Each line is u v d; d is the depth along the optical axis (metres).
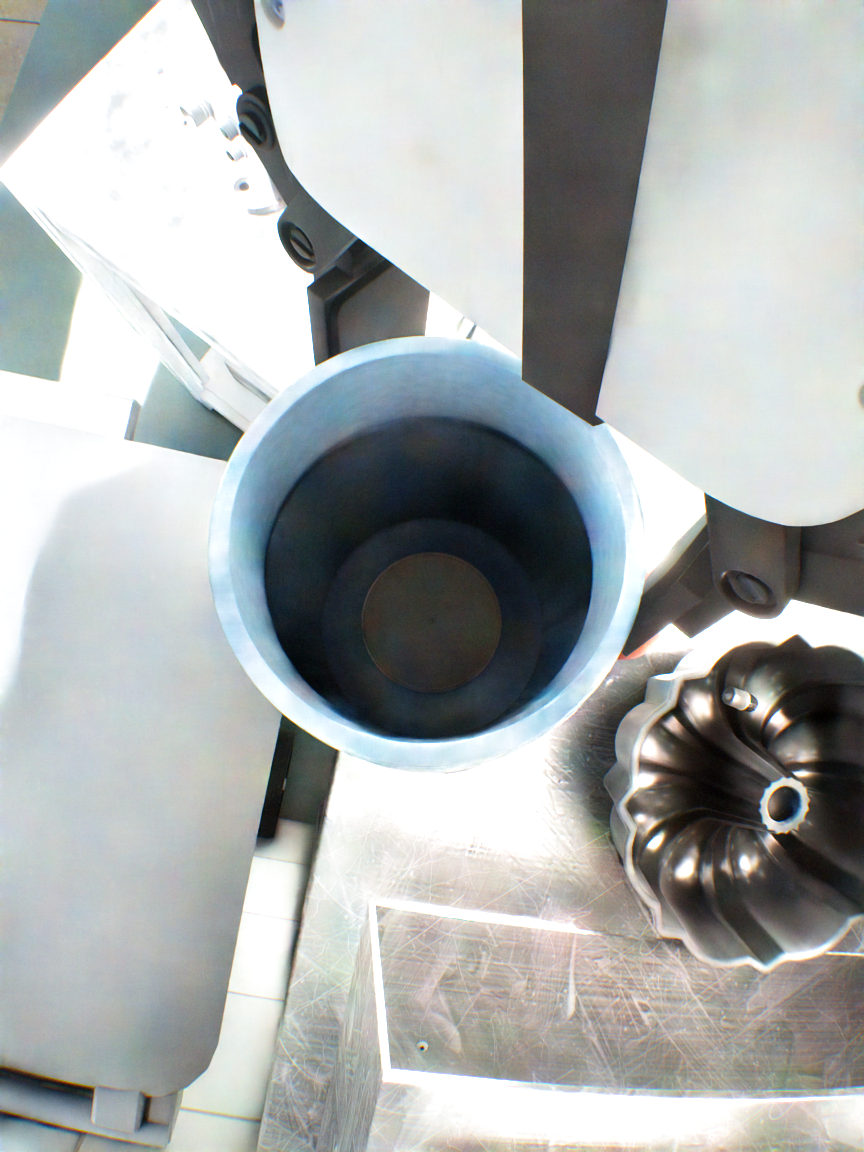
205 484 0.489
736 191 0.054
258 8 0.079
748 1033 0.584
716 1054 0.580
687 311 0.067
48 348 1.331
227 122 0.488
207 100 0.497
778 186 0.051
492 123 0.066
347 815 0.550
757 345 0.064
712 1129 0.365
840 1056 0.596
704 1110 0.364
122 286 0.778
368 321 0.144
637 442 0.090
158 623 0.460
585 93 0.053
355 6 0.066
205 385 1.221
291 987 0.545
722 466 0.081
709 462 0.083
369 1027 0.415
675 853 0.576
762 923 0.530
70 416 0.494
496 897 0.564
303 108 0.086
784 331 0.061
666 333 0.071
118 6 1.346
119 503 0.463
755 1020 0.585
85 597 0.454
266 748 0.504
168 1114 0.500
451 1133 0.347
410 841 0.556
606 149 0.056
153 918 0.462
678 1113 0.362
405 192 0.084
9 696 0.448
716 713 0.577
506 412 0.155
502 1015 0.558
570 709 0.123
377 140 0.080
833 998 0.594
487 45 0.059
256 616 0.142
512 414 0.155
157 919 0.463
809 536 0.100
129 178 0.546
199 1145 0.543
